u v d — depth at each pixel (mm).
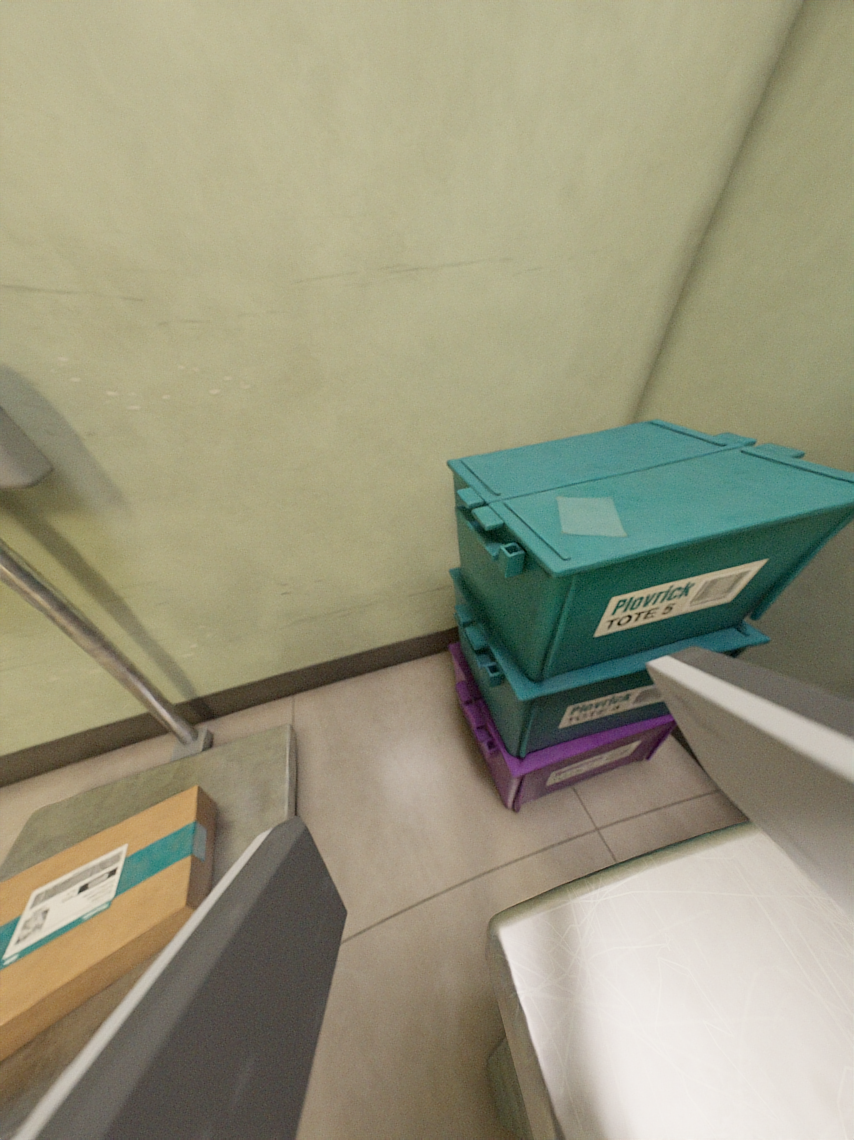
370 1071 597
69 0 402
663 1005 103
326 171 480
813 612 601
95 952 577
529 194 546
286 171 472
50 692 812
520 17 471
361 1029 620
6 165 435
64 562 661
